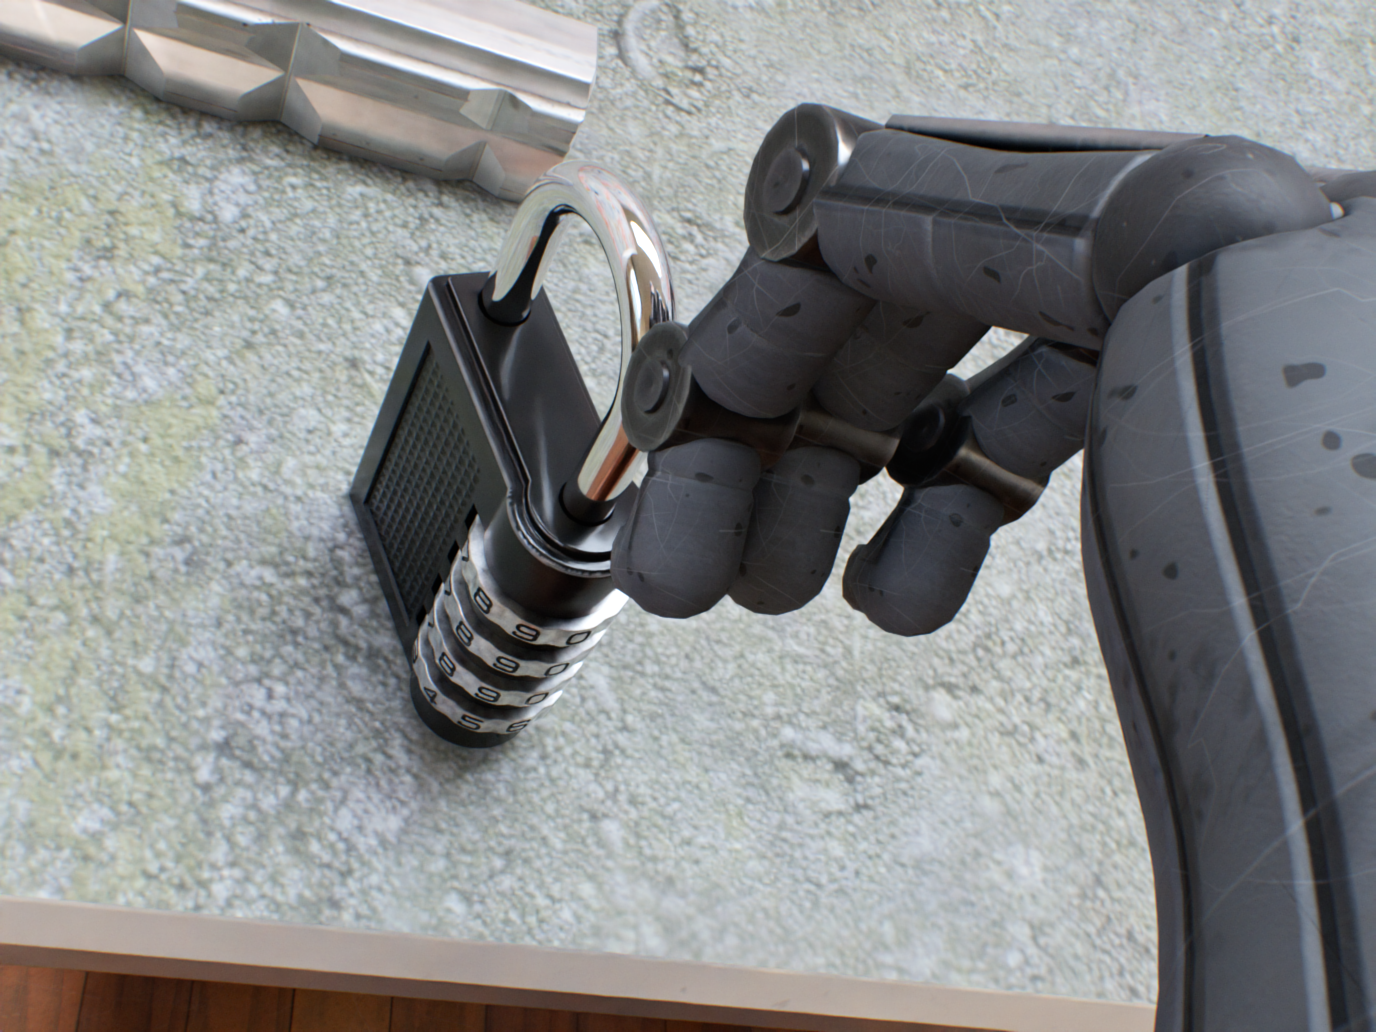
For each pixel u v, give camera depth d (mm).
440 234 284
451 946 224
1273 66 409
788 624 268
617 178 179
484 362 203
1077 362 148
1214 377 85
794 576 154
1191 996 75
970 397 155
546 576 196
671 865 238
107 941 220
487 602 203
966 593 160
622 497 200
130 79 276
